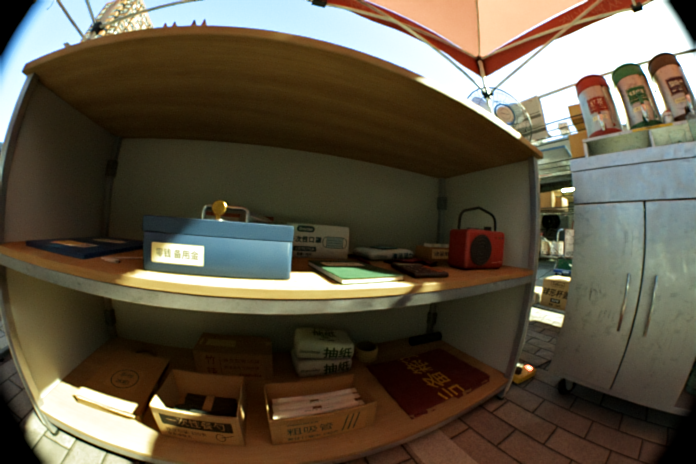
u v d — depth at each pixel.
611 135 0.493
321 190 0.820
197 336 0.642
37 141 0.151
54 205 0.251
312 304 0.309
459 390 0.531
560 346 0.478
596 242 0.425
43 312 0.179
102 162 0.452
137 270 0.242
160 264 0.261
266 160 0.746
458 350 0.807
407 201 0.959
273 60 0.311
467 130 0.513
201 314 0.654
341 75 0.360
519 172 0.641
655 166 0.220
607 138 0.521
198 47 0.244
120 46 0.168
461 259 0.567
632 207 0.308
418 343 0.868
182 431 0.255
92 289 0.180
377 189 0.905
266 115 0.519
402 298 0.364
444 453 0.367
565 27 0.645
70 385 0.177
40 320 0.161
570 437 0.251
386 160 0.849
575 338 0.435
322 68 0.340
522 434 0.352
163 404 0.287
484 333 0.716
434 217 1.016
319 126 0.588
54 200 0.249
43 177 0.196
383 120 0.530
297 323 0.784
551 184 5.519
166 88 0.333
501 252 0.582
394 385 0.589
